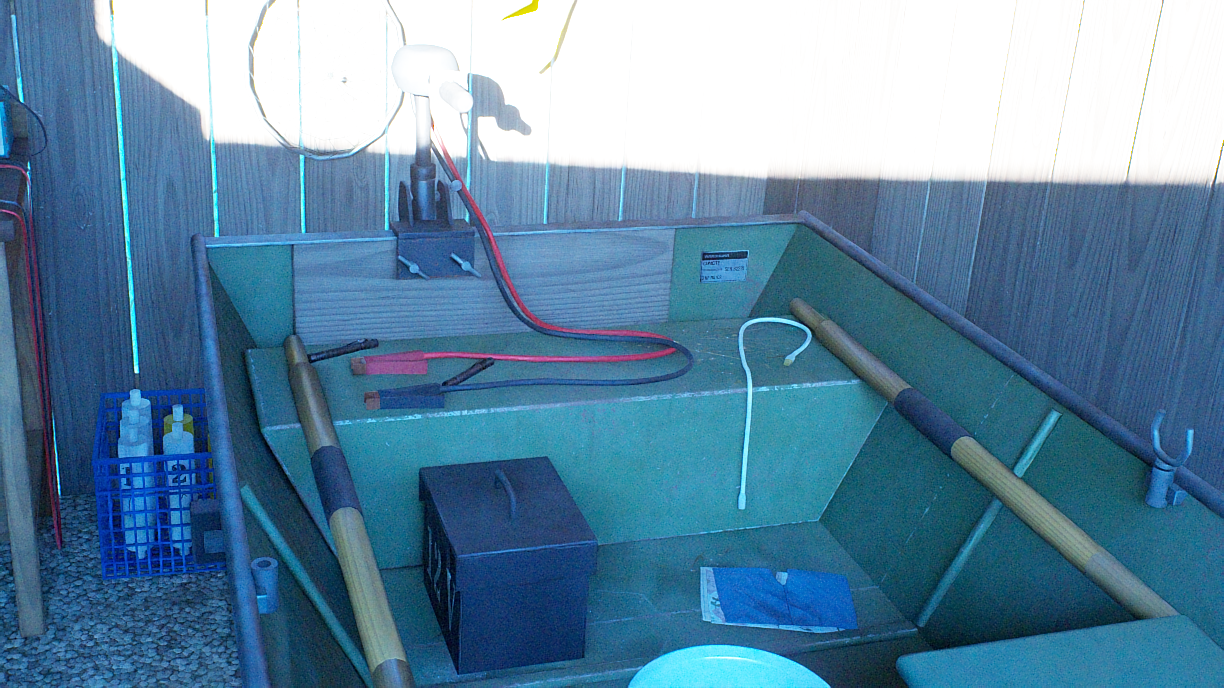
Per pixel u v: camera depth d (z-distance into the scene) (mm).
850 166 3155
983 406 2234
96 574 3029
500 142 3319
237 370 2237
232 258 2530
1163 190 2199
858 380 2382
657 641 2108
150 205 3130
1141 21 2223
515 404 2211
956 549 2169
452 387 2223
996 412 2206
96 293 3167
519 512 2037
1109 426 1989
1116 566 1788
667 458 2323
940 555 2193
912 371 2405
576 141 3376
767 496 2414
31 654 2758
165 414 3322
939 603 2157
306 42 3099
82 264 3133
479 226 2613
